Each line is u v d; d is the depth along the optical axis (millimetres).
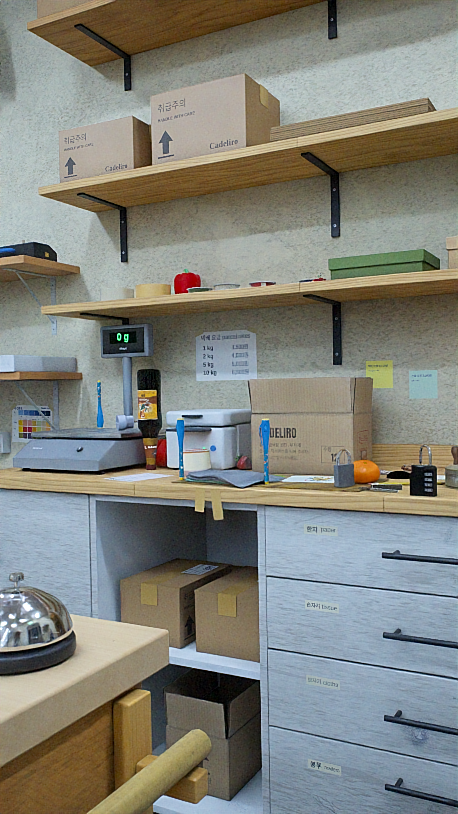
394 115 1753
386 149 1890
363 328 2075
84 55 2399
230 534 2274
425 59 1970
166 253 2374
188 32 2258
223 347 2282
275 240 2193
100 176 2149
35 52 2602
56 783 504
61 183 2218
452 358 1963
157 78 2368
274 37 2173
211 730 1804
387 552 1451
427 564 1451
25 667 519
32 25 2212
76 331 2557
